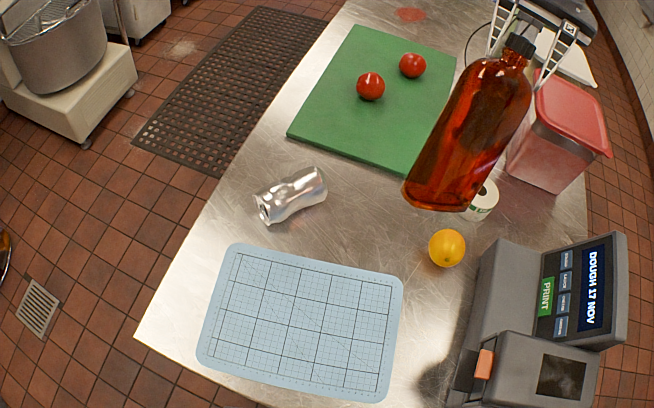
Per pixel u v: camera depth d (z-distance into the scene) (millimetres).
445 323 602
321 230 674
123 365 1253
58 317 1295
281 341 559
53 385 1121
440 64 955
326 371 540
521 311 544
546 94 676
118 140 1838
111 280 1439
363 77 809
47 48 1262
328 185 725
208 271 608
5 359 1105
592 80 749
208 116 1976
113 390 1185
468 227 708
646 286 1680
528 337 438
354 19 1049
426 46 995
